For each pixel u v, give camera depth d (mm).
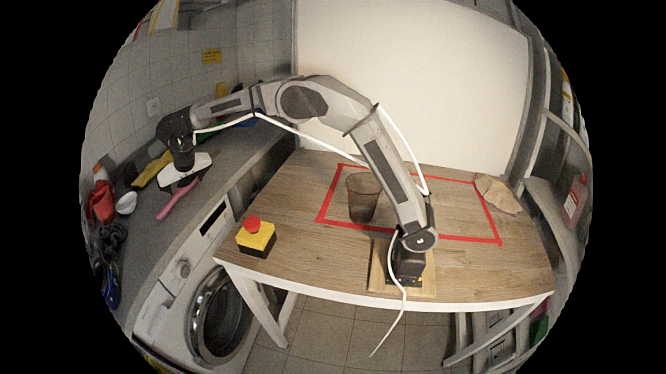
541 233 803
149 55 593
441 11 512
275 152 1712
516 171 1155
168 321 395
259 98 291
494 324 770
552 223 498
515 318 438
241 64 1339
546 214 548
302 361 887
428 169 820
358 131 288
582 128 290
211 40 1003
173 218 457
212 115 333
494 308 385
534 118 909
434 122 755
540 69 704
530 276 381
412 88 705
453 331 983
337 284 423
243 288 539
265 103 279
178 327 431
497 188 694
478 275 419
